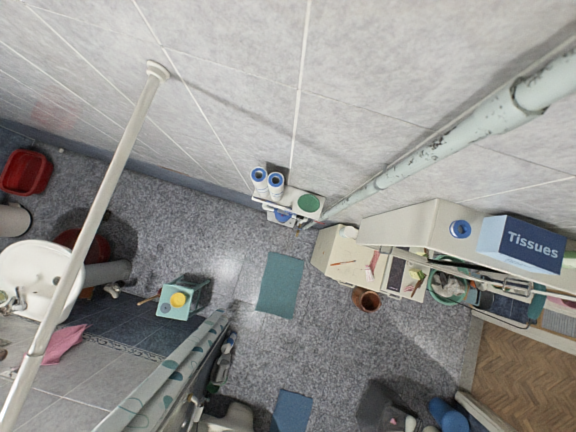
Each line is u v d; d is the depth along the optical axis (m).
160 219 2.373
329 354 2.264
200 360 1.327
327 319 2.305
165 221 2.372
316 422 2.182
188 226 2.372
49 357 1.167
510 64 0.235
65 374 1.127
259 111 0.476
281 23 0.268
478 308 2.155
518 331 1.898
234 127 0.591
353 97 0.351
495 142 0.352
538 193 0.454
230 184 1.440
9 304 1.372
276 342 2.260
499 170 0.419
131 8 0.314
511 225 0.563
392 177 0.447
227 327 2.225
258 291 2.314
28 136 2.327
